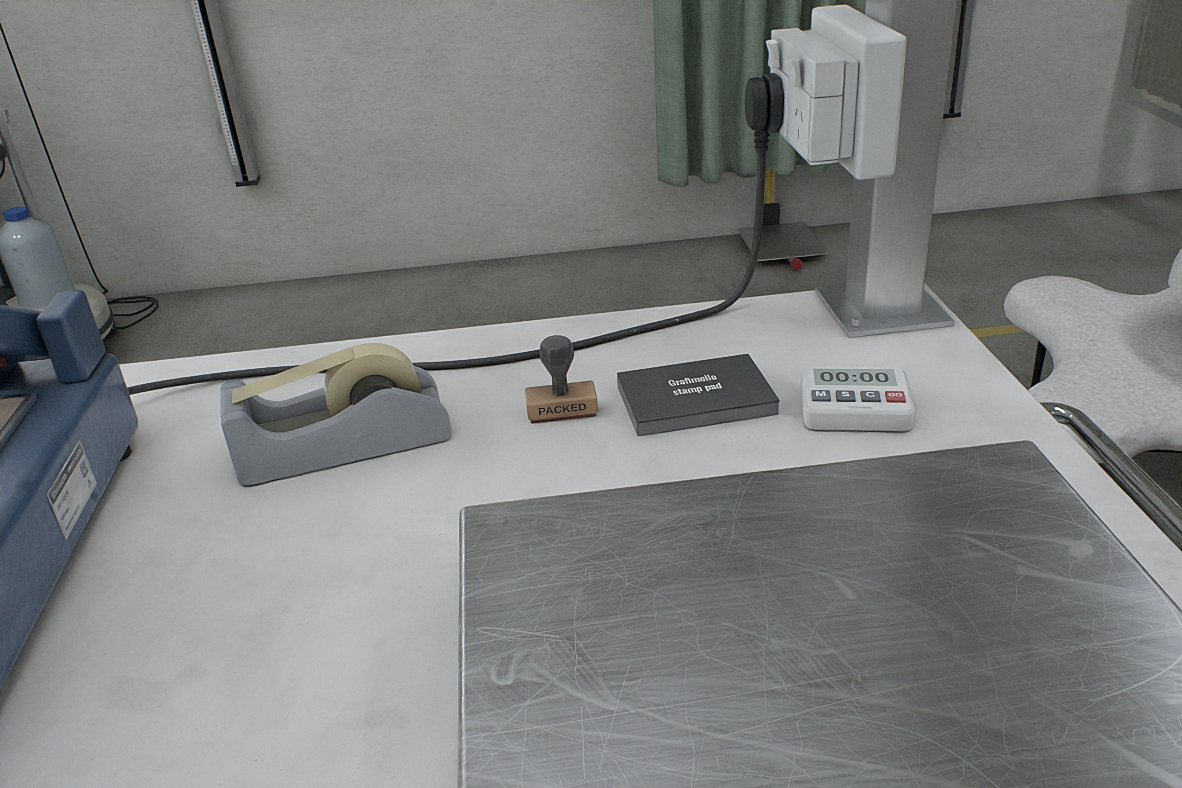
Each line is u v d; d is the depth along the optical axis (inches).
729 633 18.68
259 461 27.04
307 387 31.88
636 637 18.75
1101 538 20.29
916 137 30.09
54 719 20.64
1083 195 133.13
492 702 17.62
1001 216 129.85
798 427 28.15
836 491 22.17
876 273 32.25
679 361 31.80
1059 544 20.22
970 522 20.98
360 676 21.12
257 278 126.27
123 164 117.43
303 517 26.01
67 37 109.96
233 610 23.13
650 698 17.47
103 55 111.27
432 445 28.55
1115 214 128.04
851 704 17.08
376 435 27.79
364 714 20.23
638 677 17.90
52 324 26.12
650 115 121.38
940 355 31.08
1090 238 122.17
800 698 17.26
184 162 118.09
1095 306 80.78
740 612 19.14
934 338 32.03
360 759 19.28
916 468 22.71
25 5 107.92
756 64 110.41
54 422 25.36
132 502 27.08
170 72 112.93
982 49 121.79
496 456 27.86
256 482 27.33
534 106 119.30
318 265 126.29
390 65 115.16
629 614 19.28
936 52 28.87
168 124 115.73
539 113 119.78
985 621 18.53
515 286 120.80
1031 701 16.89
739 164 117.01
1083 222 126.49
